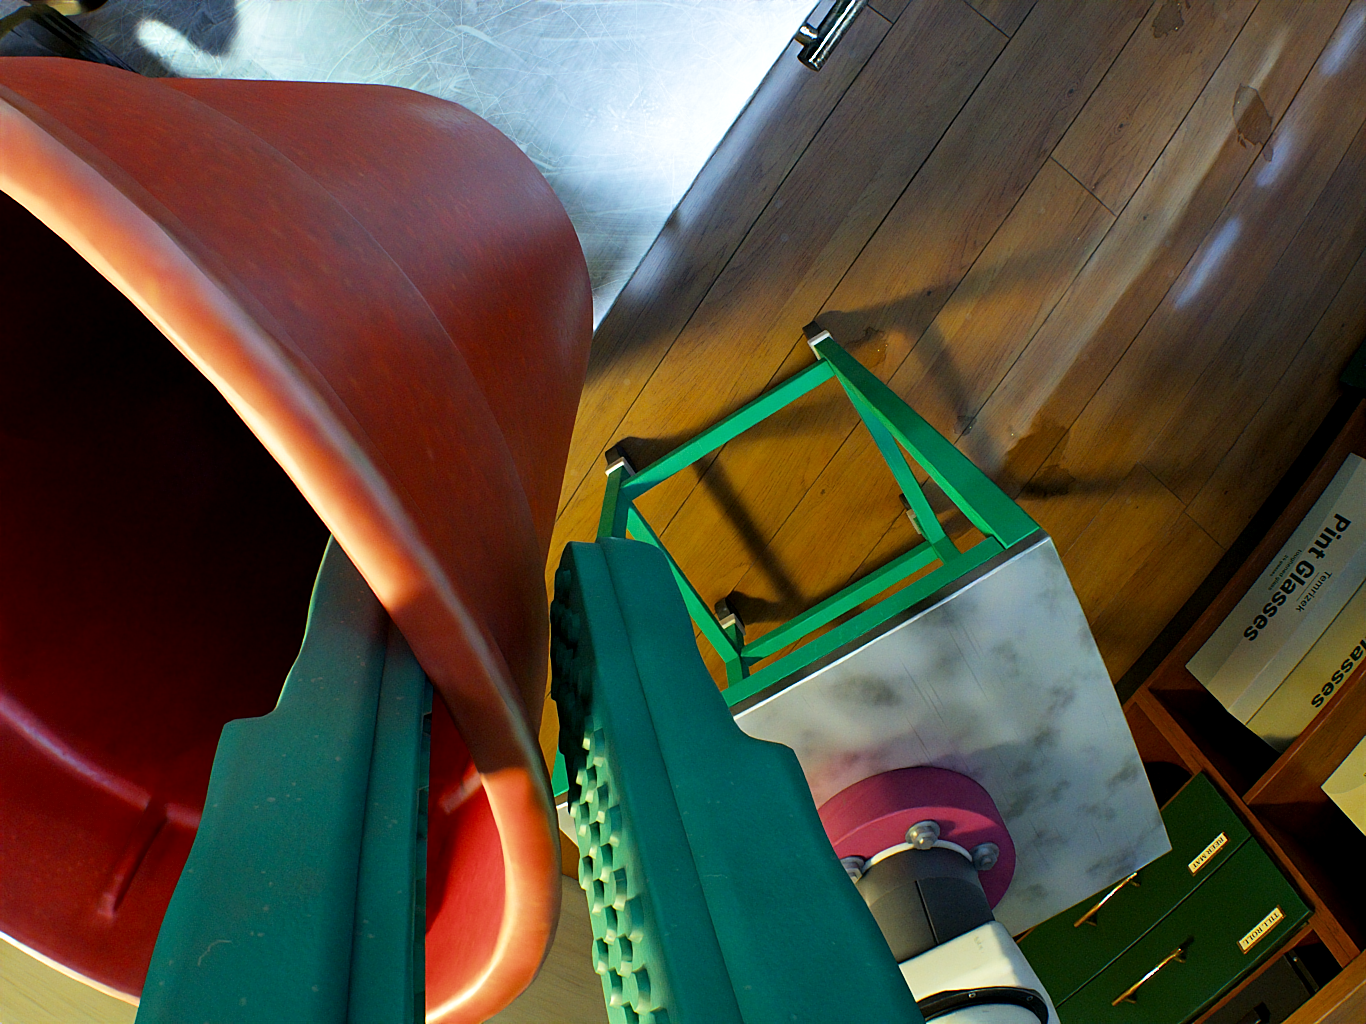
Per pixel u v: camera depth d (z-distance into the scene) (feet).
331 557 0.241
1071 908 4.307
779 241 4.201
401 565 0.182
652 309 4.330
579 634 0.250
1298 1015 2.601
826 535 4.820
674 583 0.273
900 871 1.723
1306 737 3.561
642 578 0.265
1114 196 4.080
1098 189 4.068
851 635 1.831
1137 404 4.530
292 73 1.264
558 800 1.943
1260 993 2.940
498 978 0.292
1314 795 3.715
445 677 0.199
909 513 4.486
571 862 5.776
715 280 4.299
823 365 3.772
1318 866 3.633
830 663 1.780
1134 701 4.870
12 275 0.443
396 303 0.256
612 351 4.412
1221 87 3.811
